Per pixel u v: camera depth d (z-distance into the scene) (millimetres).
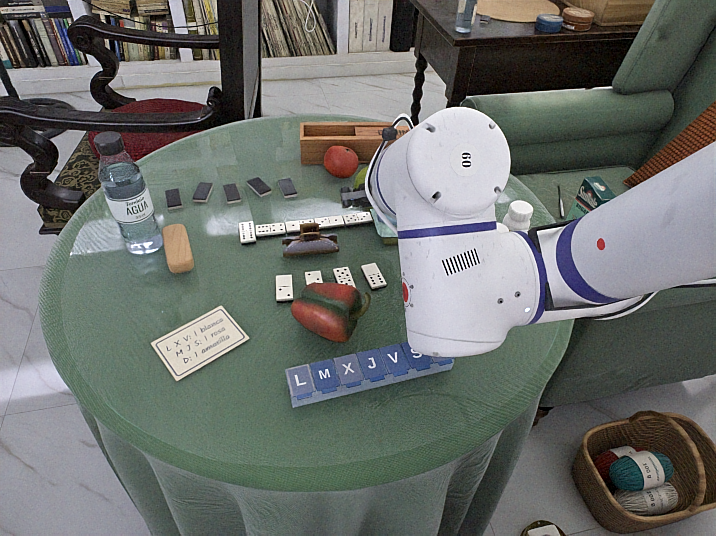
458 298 457
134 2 2737
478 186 445
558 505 1225
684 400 1454
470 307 458
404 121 2594
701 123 1297
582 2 1567
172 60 2724
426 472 545
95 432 761
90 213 829
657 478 1144
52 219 1263
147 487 711
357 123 974
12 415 1338
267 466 536
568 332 684
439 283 460
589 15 1450
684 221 318
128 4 2505
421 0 1618
